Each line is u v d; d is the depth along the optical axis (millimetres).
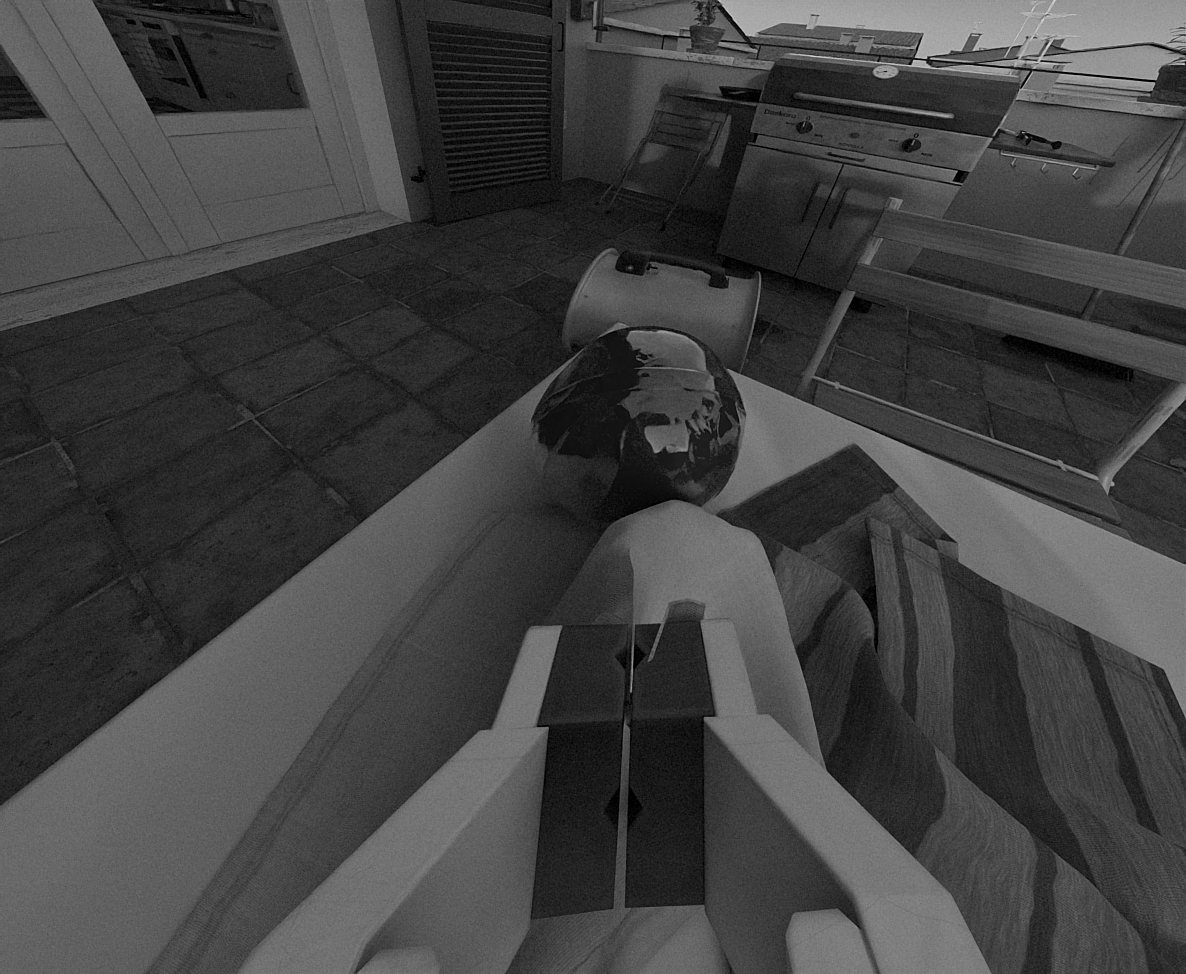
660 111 2125
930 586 182
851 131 1209
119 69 1115
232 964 99
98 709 489
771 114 1298
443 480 214
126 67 1123
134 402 861
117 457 756
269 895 108
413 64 1423
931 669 155
